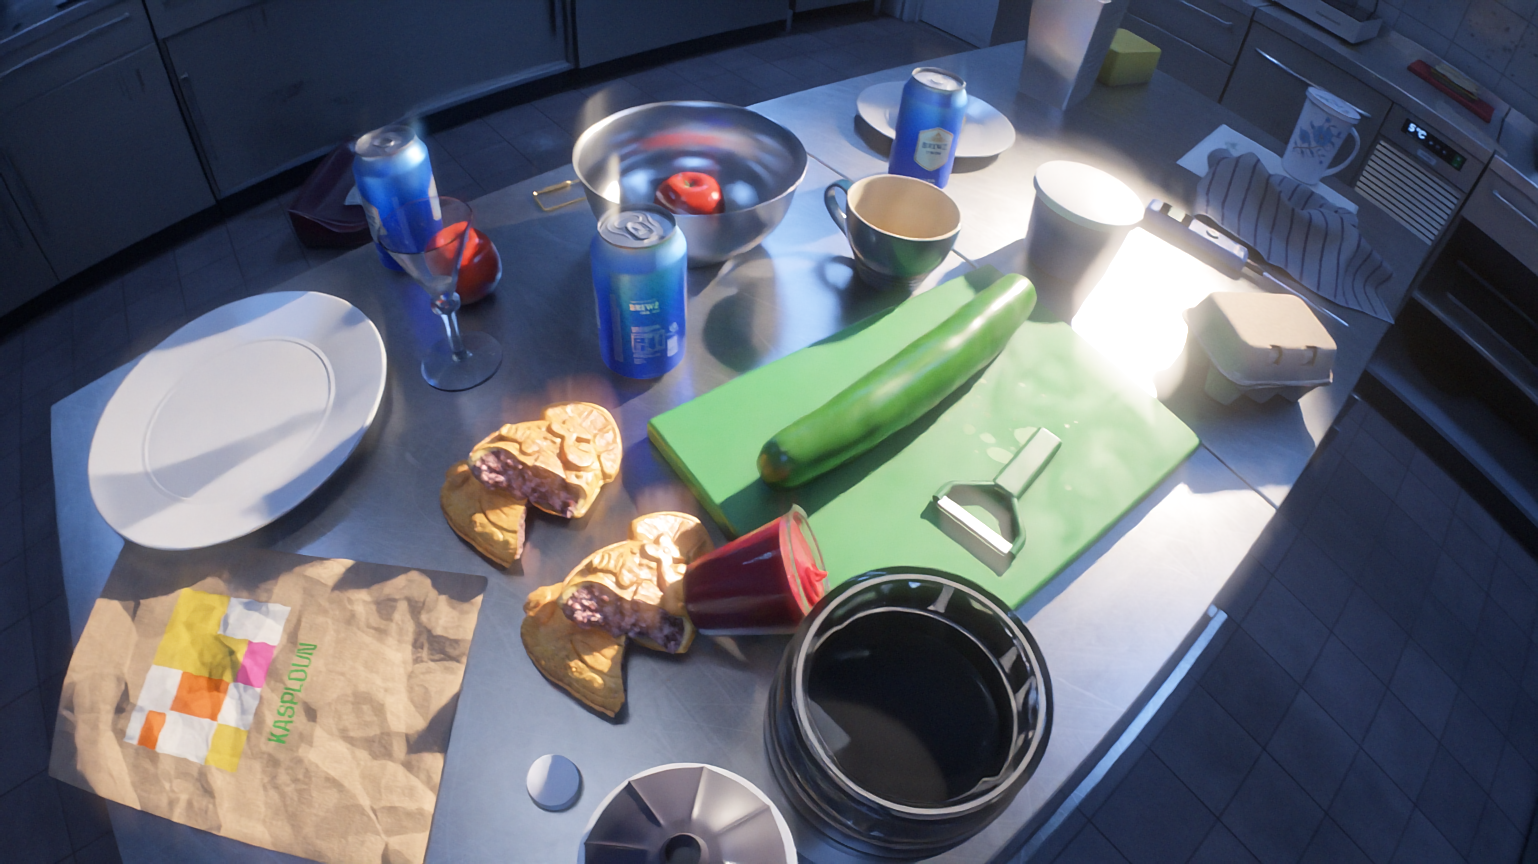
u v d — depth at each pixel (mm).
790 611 389
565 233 686
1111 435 541
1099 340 636
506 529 458
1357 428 1854
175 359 546
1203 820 1179
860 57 3096
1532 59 1403
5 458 1517
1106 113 957
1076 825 1183
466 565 465
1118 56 987
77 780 346
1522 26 1382
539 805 375
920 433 531
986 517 488
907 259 602
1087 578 483
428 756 385
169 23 1612
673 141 702
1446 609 1467
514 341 593
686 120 691
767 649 443
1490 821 1113
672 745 403
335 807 361
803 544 435
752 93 2782
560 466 478
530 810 374
